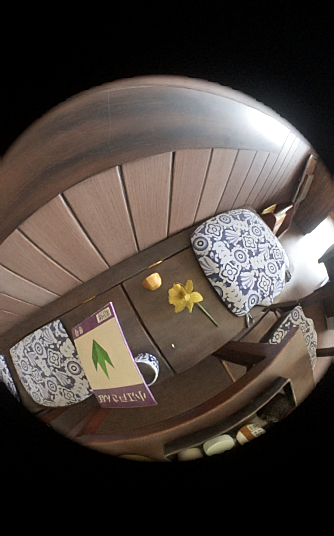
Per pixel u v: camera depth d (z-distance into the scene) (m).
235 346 0.372
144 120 0.129
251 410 0.103
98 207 0.267
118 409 0.603
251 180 0.443
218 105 0.119
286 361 0.145
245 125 0.170
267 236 0.511
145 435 0.110
